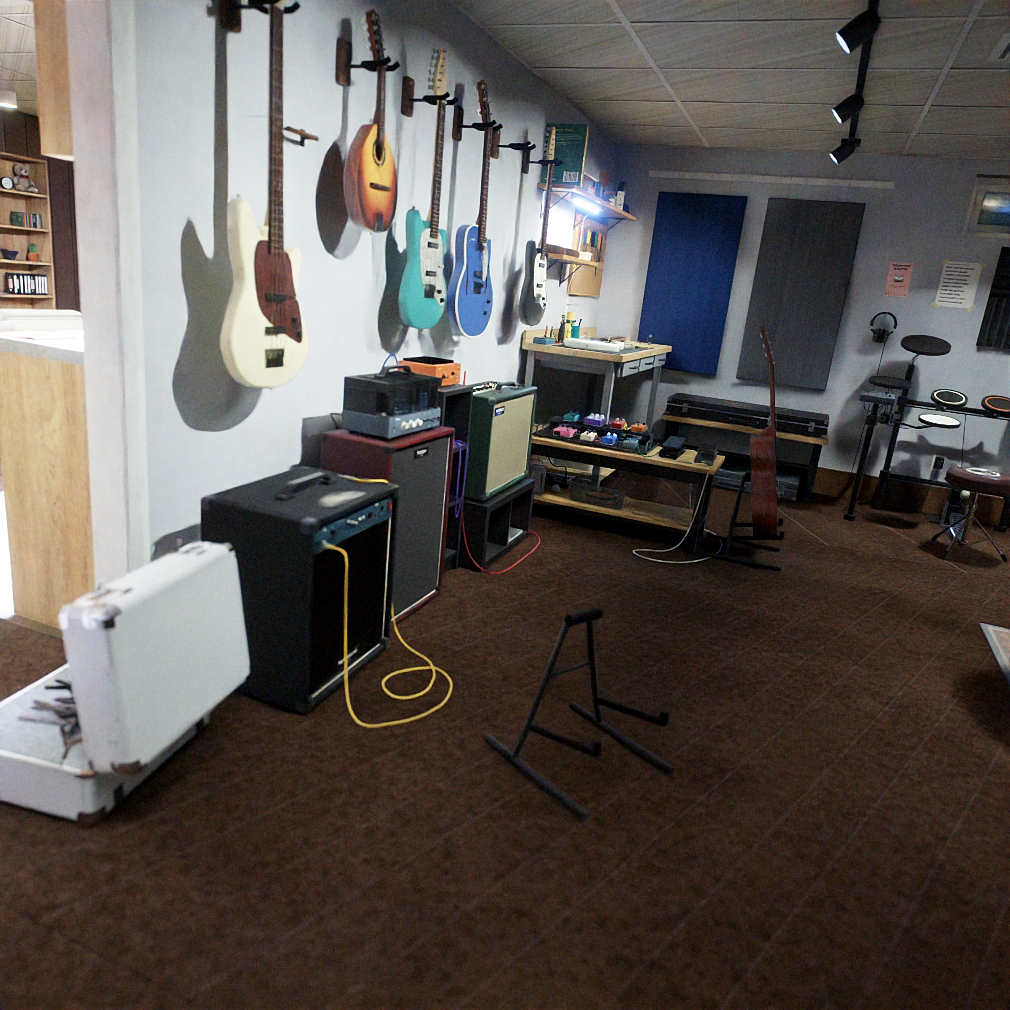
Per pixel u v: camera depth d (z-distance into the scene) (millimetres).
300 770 1896
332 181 2519
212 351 2166
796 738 2273
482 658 2555
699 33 3043
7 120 6725
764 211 5202
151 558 2104
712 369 5508
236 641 1927
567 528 4047
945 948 1559
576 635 2800
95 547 2061
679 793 1962
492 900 1559
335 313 2677
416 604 2842
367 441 2460
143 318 1923
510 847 1711
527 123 3894
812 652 2866
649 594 3262
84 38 1710
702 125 4602
